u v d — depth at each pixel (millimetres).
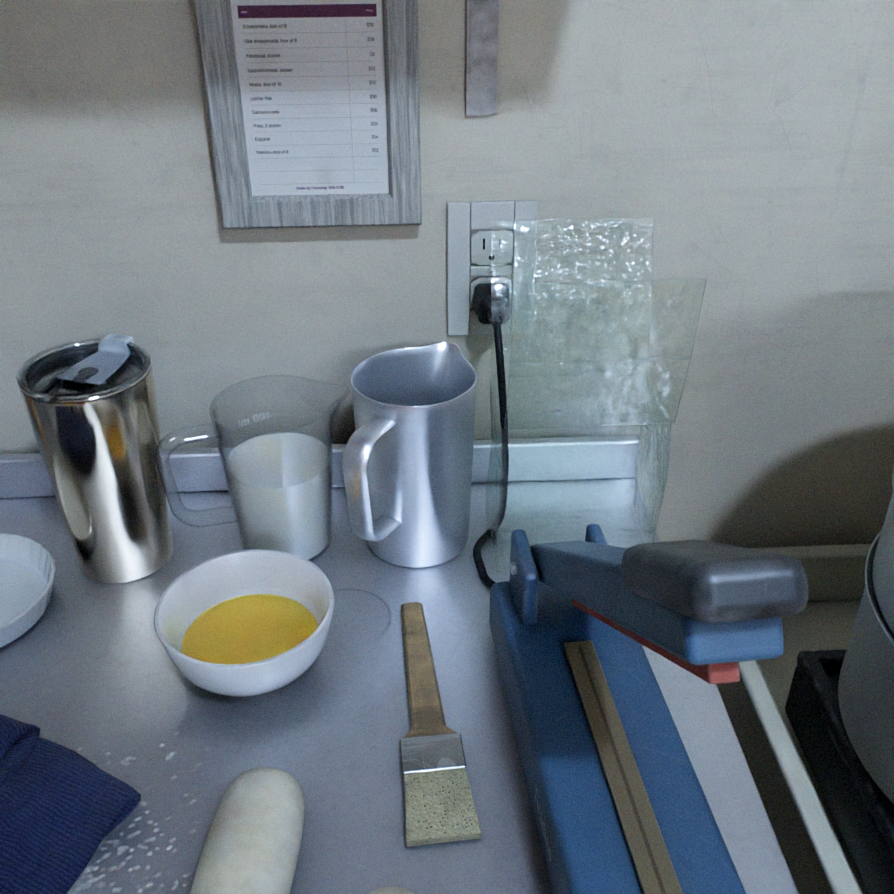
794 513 925
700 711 626
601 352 823
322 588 655
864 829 663
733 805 565
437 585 734
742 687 774
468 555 764
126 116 701
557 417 855
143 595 726
